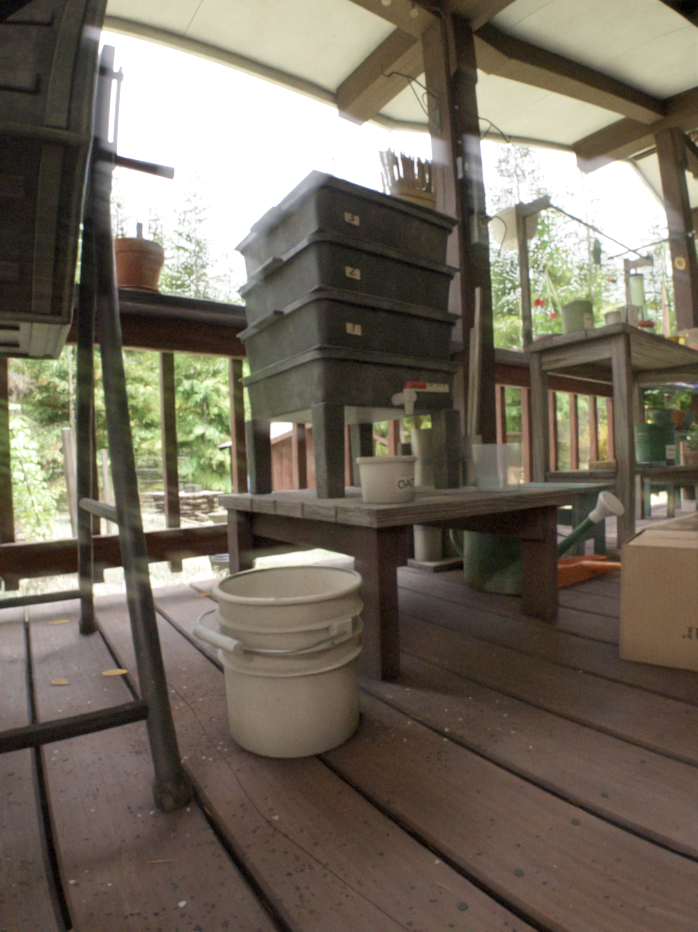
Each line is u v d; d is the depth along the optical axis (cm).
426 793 47.6
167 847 40.3
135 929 31.0
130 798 47.1
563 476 189.2
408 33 201.9
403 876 36.8
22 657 85.9
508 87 268.0
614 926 29.3
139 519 54.1
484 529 109.0
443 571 149.0
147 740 58.7
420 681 74.2
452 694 69.4
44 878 35.1
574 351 182.3
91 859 38.1
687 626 70.6
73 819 43.3
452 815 44.0
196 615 112.4
